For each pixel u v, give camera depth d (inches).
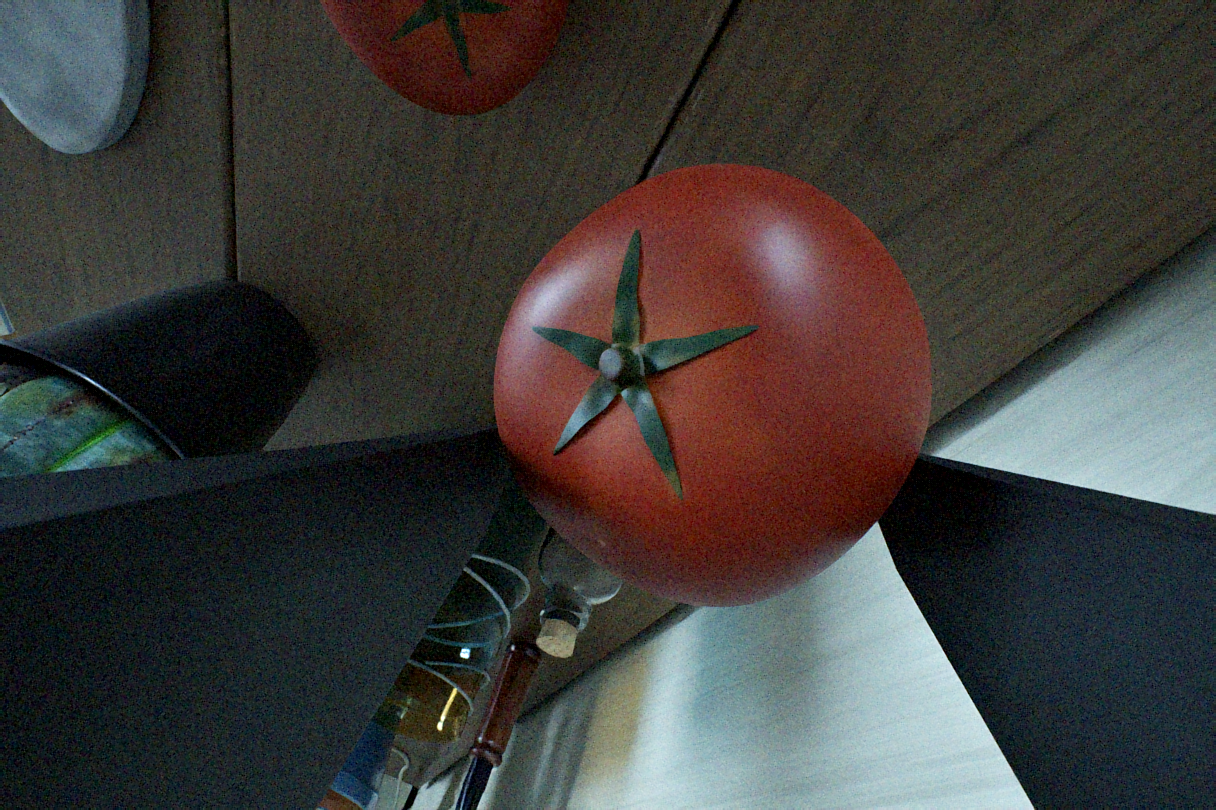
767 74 6.13
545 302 2.77
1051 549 2.02
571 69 6.59
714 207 2.37
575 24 6.28
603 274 2.57
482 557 9.19
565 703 19.35
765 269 2.24
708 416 2.31
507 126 7.21
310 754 2.09
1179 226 6.09
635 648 16.14
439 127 7.44
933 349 7.72
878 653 7.88
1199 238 6.68
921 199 6.55
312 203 8.73
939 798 6.07
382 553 2.37
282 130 8.05
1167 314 6.55
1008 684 2.24
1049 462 6.97
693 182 2.50
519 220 8.03
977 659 2.42
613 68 6.47
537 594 15.10
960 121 5.97
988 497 2.34
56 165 9.55
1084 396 7.00
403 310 9.70
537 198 7.74
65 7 7.27
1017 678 2.19
